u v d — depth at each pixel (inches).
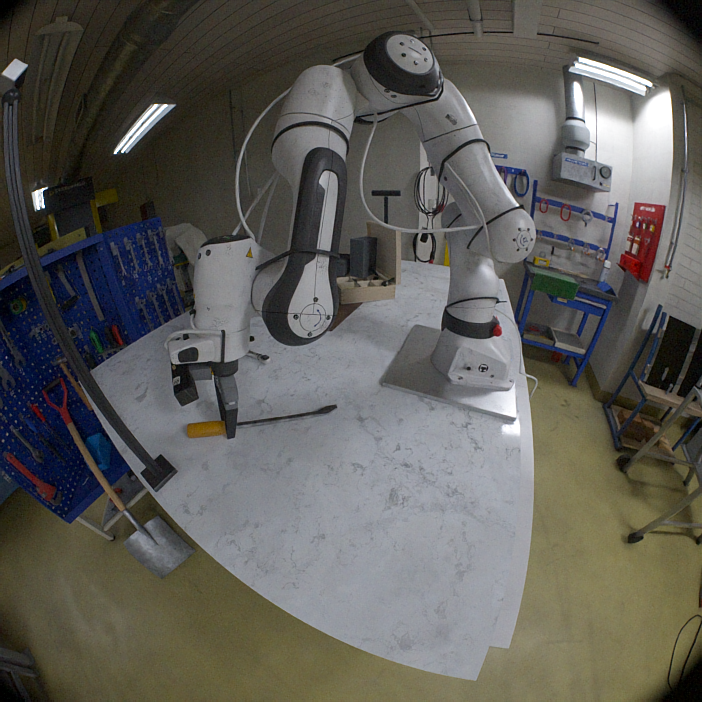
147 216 125.01
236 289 12.57
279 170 11.49
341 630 7.63
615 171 38.96
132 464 15.32
